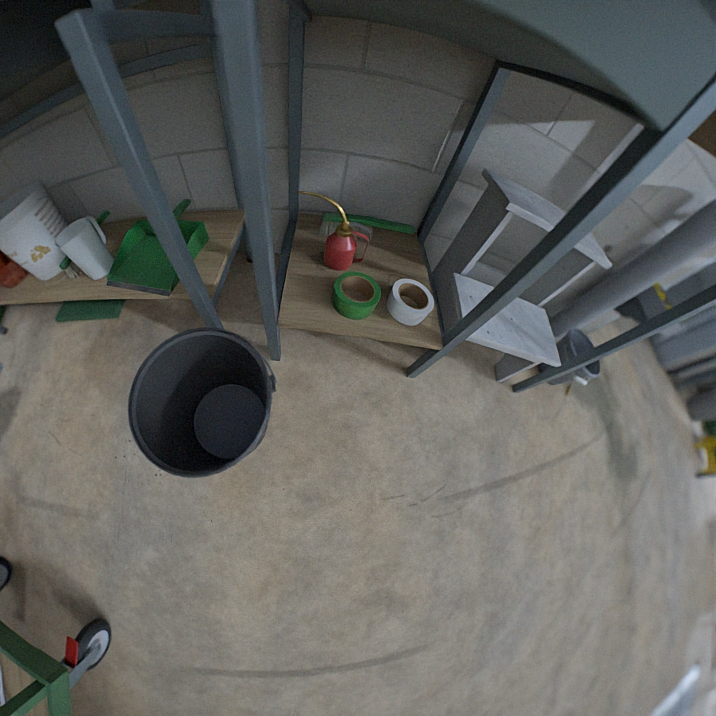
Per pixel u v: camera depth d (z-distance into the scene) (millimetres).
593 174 273
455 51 193
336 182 569
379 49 231
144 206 257
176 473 354
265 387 459
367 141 438
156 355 441
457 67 221
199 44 215
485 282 673
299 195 627
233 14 68
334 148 471
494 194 379
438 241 689
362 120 388
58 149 388
